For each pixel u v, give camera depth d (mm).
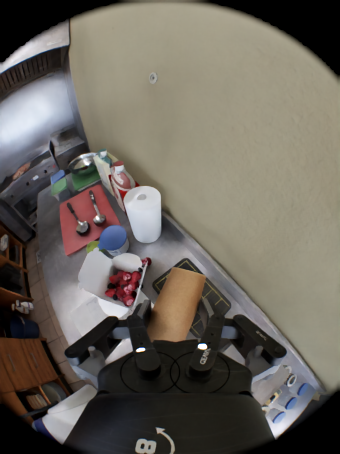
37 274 1261
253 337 63
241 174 228
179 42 92
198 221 440
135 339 70
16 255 1158
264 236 252
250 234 286
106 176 618
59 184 712
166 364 54
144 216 429
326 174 91
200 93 173
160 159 416
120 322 101
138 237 549
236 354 268
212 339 66
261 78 79
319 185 109
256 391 162
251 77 89
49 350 787
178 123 268
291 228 186
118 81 290
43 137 1179
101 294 392
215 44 68
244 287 398
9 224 1078
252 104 124
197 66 127
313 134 78
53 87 725
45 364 563
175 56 128
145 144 429
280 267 242
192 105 206
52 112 1008
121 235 503
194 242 496
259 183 205
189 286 128
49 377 473
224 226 350
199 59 111
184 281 131
